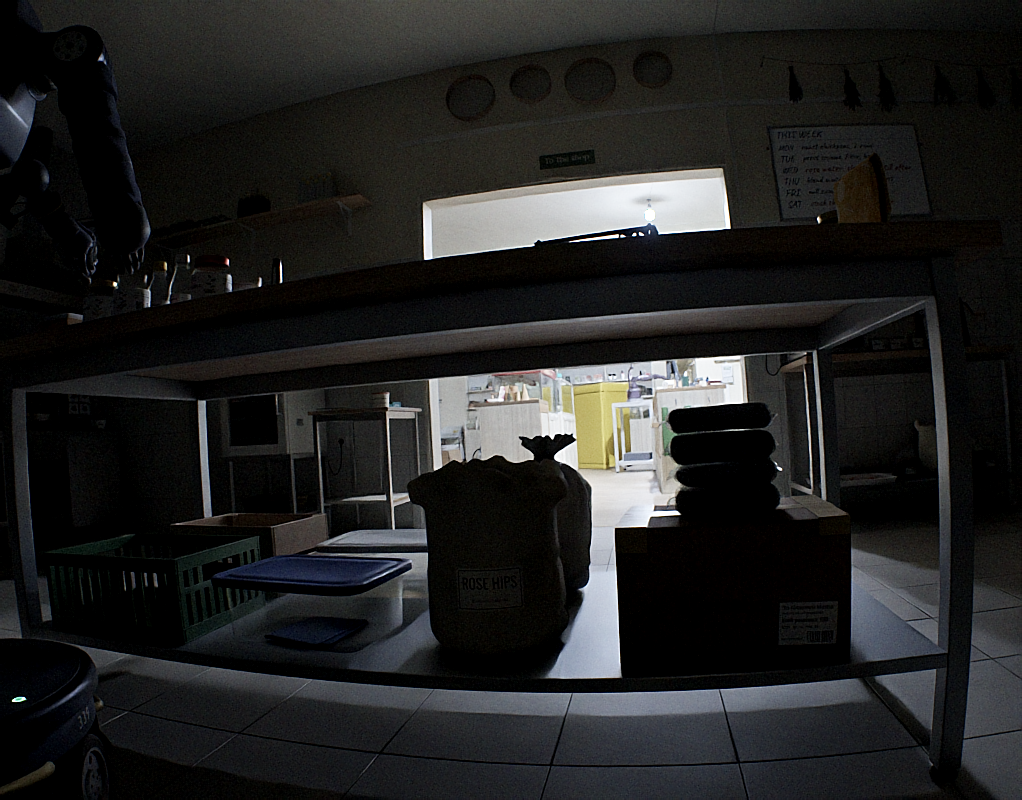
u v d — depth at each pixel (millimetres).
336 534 3904
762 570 855
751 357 3507
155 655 1000
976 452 2884
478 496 935
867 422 3375
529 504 973
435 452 3873
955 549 769
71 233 963
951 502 772
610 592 1343
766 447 928
